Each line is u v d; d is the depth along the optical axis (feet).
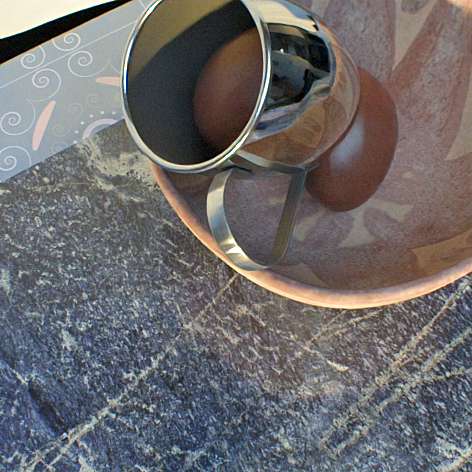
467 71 1.582
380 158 1.503
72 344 1.533
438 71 1.625
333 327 1.554
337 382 1.515
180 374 1.516
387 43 1.651
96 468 1.448
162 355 1.529
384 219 1.605
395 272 1.495
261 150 1.236
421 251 1.530
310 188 1.535
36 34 2.237
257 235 1.557
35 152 1.687
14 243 1.607
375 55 1.669
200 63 1.460
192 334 1.545
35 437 1.467
